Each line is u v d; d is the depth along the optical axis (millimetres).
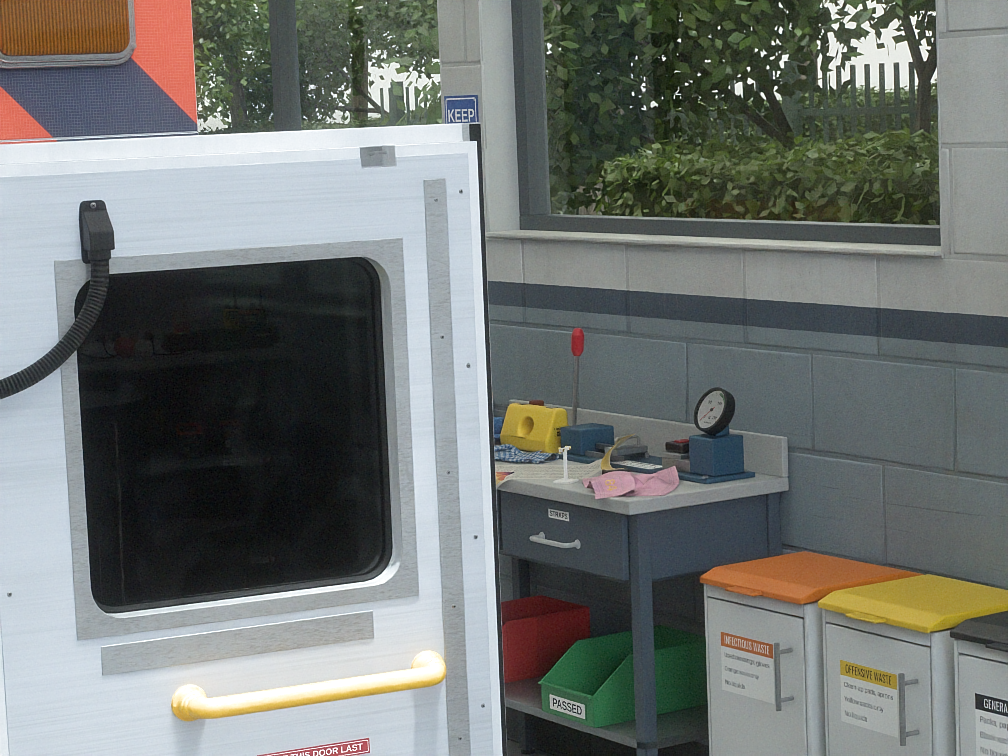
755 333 5700
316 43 35994
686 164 12705
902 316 5289
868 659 4934
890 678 4882
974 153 5065
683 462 5690
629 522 5466
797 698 5124
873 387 5387
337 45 36196
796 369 5593
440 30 6683
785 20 13127
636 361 6092
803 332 5561
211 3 31414
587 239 6180
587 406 6282
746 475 5639
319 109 38037
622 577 5482
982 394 5112
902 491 5341
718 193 12610
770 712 5201
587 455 6003
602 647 5890
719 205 12612
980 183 5059
